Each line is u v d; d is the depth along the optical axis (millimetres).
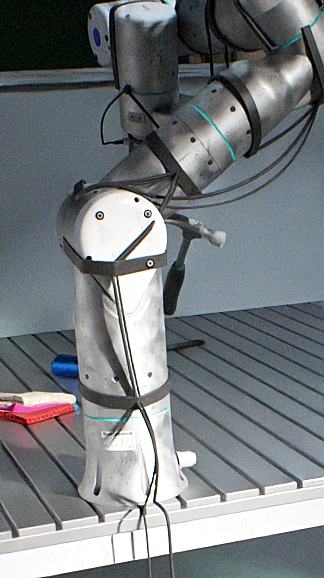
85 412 1665
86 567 1662
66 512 1650
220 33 1773
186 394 2229
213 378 2338
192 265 2913
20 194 2702
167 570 2983
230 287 2969
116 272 1539
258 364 2434
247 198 2909
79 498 1702
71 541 1630
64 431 2028
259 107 1627
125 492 1664
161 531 1687
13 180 2686
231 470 1794
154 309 1609
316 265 3037
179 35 1884
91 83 2680
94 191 1567
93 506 1688
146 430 1650
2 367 2503
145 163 1617
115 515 1642
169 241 2871
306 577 2908
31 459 1886
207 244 2909
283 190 2937
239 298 2988
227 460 1848
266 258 2980
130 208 1528
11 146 2660
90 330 1599
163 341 1645
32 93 2639
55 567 1644
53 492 1731
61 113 2677
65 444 1956
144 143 1633
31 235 2742
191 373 2384
